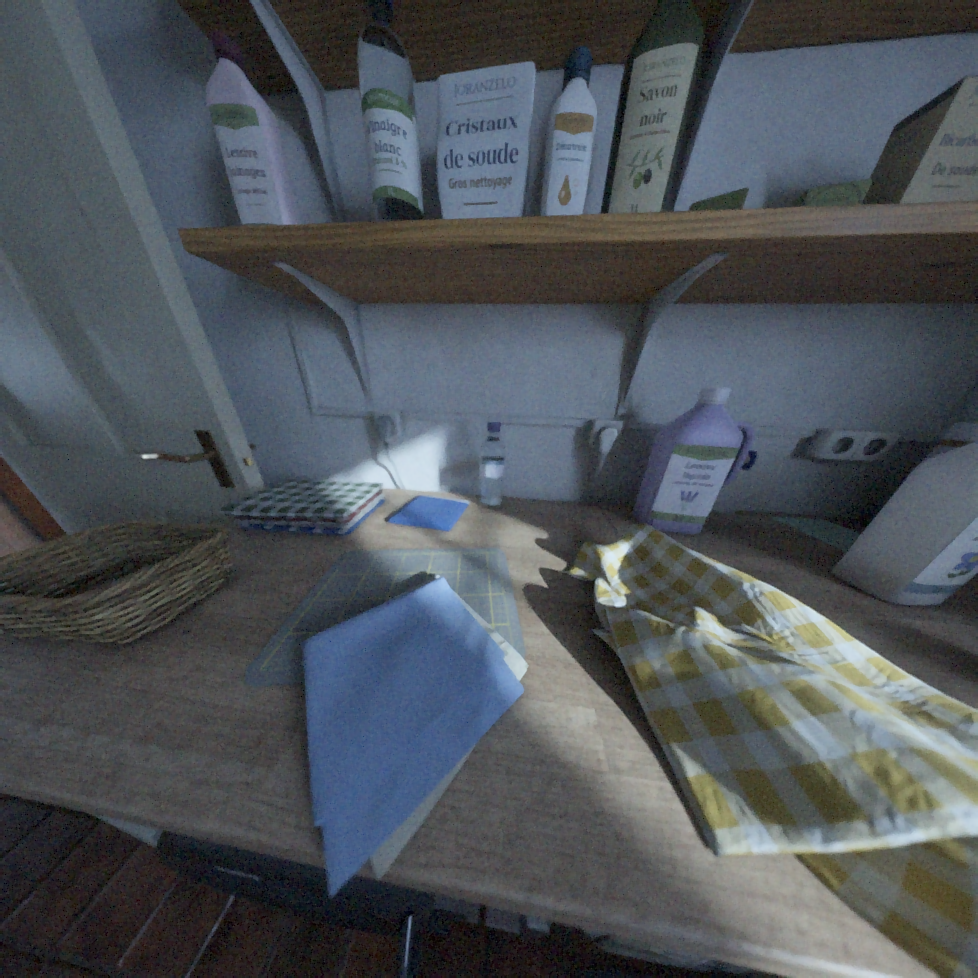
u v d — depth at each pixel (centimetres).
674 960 24.7
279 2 33.5
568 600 34.2
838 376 51.7
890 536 35.0
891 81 36.4
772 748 16.3
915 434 53.1
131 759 18.4
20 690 22.2
